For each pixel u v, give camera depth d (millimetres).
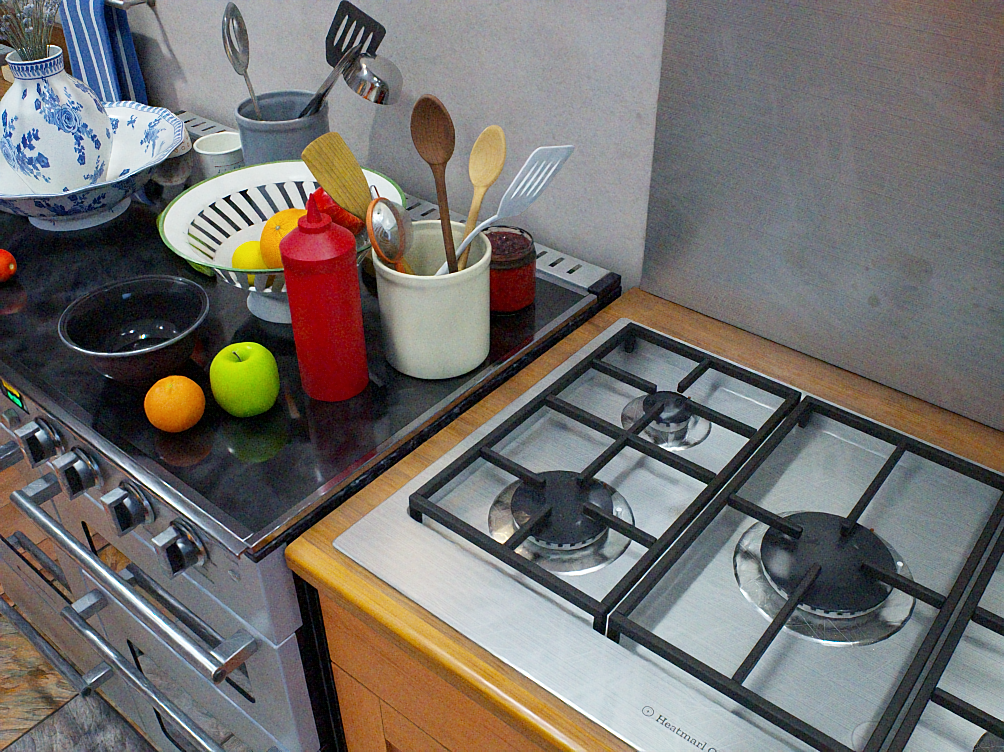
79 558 1111
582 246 1342
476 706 862
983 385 1049
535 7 1200
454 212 1444
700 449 1066
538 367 1162
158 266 1324
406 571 894
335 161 1055
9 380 1113
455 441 1051
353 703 1054
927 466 1026
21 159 1337
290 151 1344
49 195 1271
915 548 943
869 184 1025
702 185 1163
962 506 990
